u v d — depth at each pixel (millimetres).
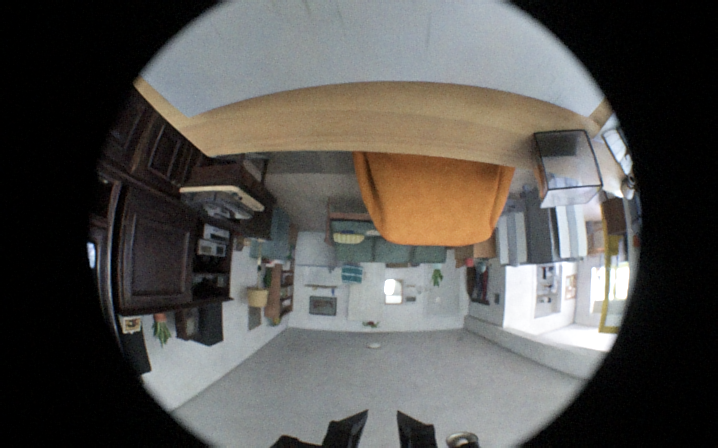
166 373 1151
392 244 3307
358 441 144
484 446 972
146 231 915
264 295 2939
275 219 3401
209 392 1627
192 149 1213
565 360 1830
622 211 1373
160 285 1015
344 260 3328
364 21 97
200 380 1635
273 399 1881
